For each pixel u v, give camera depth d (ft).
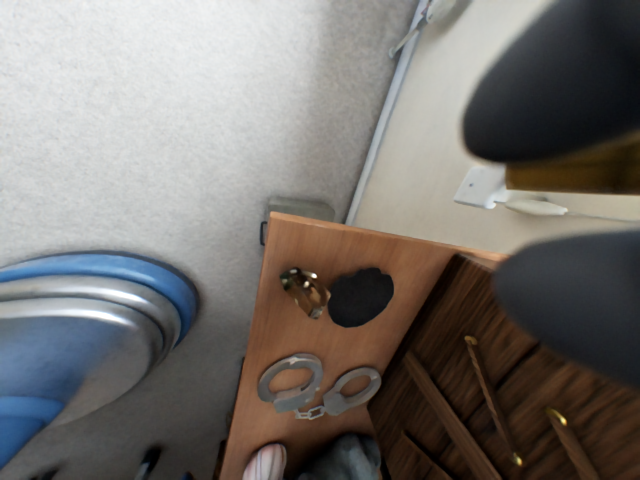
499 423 0.554
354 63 2.445
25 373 2.106
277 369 0.710
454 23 1.897
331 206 3.174
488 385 0.586
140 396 3.781
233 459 0.900
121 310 2.191
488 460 0.574
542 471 0.514
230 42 2.101
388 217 2.280
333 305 0.654
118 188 2.369
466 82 1.644
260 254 3.202
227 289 3.321
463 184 0.984
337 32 2.291
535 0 1.371
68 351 2.116
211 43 2.073
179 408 4.200
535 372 0.523
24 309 1.908
